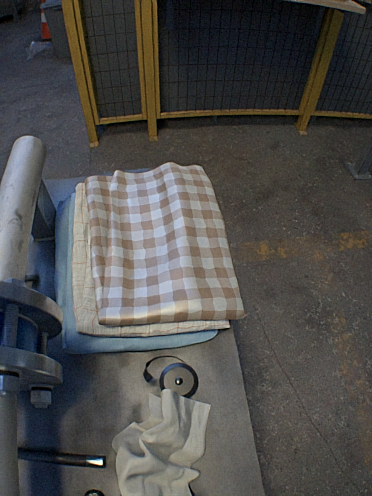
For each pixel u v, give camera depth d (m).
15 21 3.294
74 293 0.460
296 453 0.963
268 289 1.321
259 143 1.834
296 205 1.577
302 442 0.984
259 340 1.201
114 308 0.429
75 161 1.721
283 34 1.448
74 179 0.629
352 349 1.174
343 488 0.876
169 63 1.548
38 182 0.456
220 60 1.564
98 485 0.342
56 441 0.370
